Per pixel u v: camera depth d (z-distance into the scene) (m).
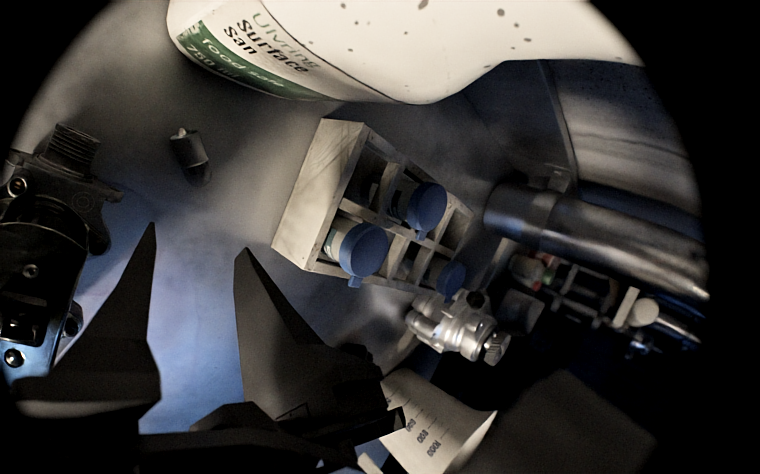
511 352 2.835
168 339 0.208
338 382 0.107
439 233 0.294
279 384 0.125
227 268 0.217
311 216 0.205
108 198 0.131
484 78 0.262
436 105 0.287
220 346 0.238
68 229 0.107
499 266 0.622
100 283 0.166
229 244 0.210
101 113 0.136
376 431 0.139
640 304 0.459
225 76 0.159
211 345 0.233
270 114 0.193
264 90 0.169
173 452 0.079
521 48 0.075
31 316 0.089
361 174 0.257
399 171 0.224
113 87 0.135
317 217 0.201
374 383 0.126
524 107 0.277
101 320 0.076
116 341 0.073
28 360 0.095
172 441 0.065
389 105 0.251
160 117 0.154
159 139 0.159
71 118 0.128
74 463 0.059
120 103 0.140
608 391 2.333
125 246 0.168
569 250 0.362
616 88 0.204
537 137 0.321
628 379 2.249
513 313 0.833
